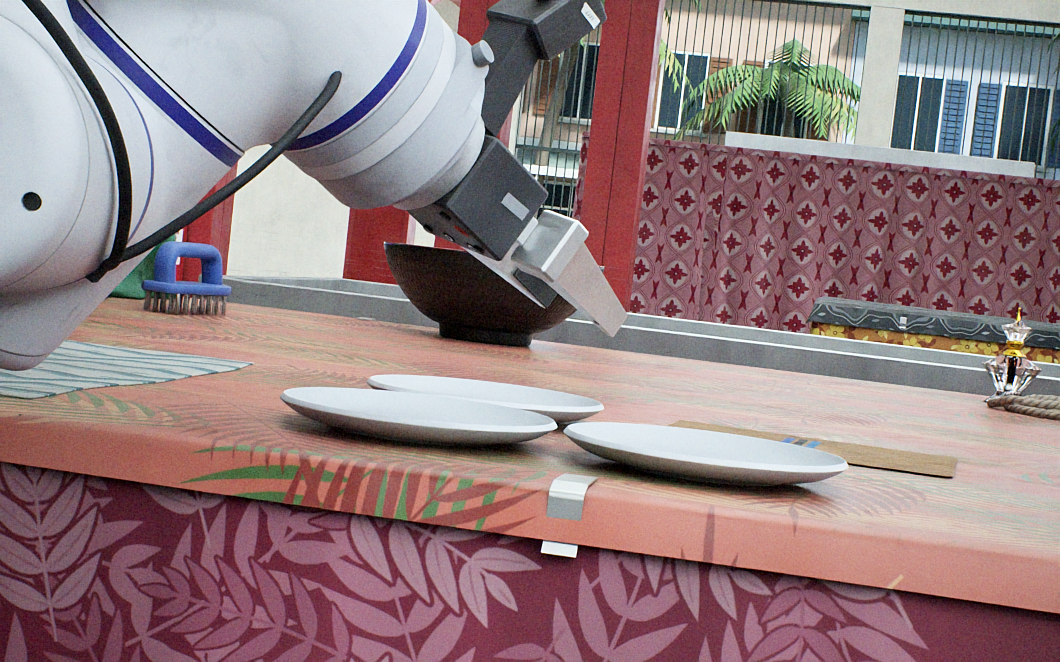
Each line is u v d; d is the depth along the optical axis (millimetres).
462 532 904
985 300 11649
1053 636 858
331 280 4425
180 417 1011
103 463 928
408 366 1632
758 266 11862
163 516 931
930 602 865
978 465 1292
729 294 11931
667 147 11942
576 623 896
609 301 898
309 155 788
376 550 913
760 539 875
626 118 9549
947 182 11665
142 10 718
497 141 833
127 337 1589
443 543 906
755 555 874
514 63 850
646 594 890
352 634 915
